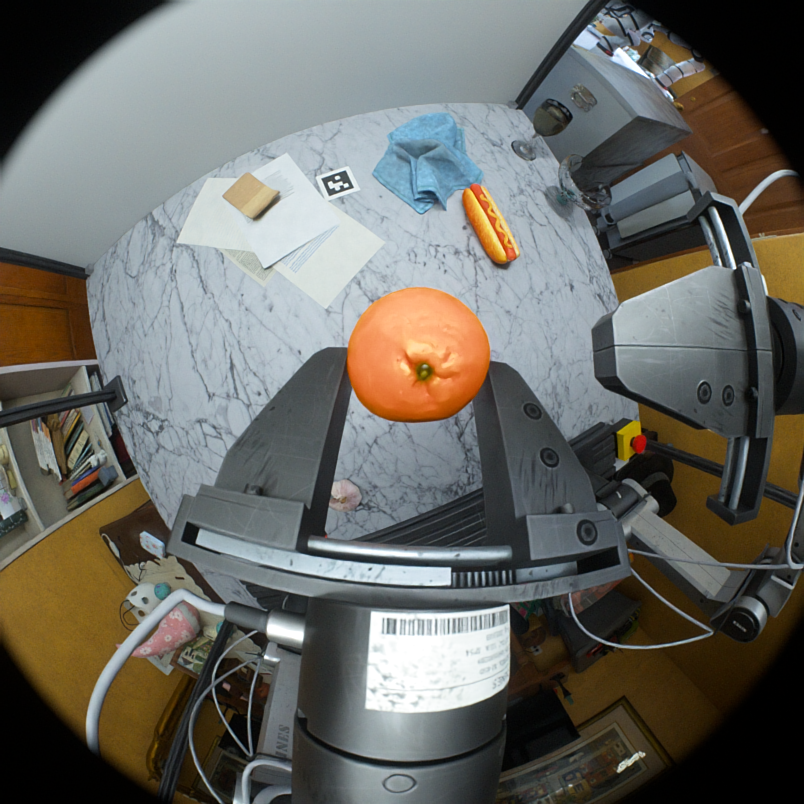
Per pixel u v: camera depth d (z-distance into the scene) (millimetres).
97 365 778
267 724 145
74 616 251
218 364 400
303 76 209
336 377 104
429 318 88
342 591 57
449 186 375
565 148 472
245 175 334
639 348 68
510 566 69
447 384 89
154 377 386
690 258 445
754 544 304
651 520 258
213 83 147
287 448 83
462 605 56
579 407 481
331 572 61
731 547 426
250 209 358
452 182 384
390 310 92
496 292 430
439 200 370
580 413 483
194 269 367
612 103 238
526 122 372
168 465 413
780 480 231
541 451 88
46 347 582
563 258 431
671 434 776
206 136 244
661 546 216
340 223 386
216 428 415
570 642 1103
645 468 733
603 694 742
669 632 718
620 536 65
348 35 144
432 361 85
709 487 583
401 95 313
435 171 350
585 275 441
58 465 499
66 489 539
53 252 189
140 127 139
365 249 397
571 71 236
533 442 90
